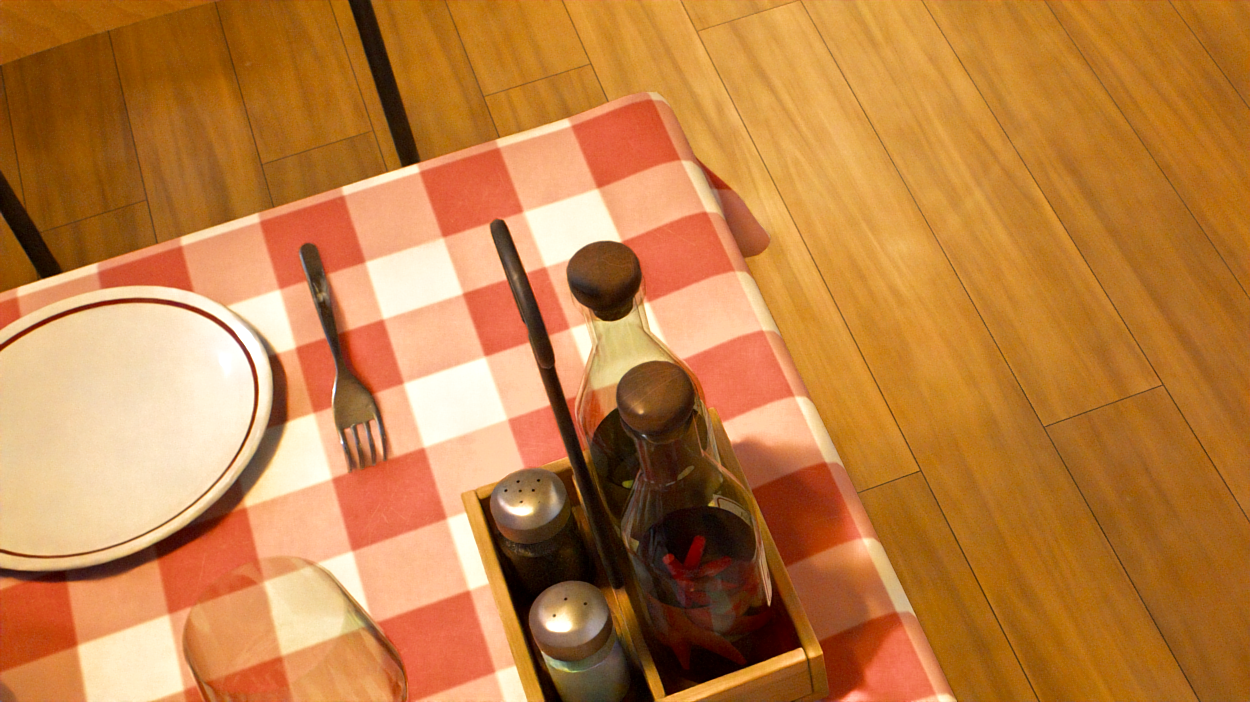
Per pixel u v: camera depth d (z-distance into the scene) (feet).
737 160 7.173
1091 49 7.408
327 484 3.265
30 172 7.368
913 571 6.059
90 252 7.098
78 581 3.179
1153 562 6.024
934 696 2.943
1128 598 5.952
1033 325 6.618
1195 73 7.296
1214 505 6.136
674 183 3.615
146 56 7.721
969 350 6.570
